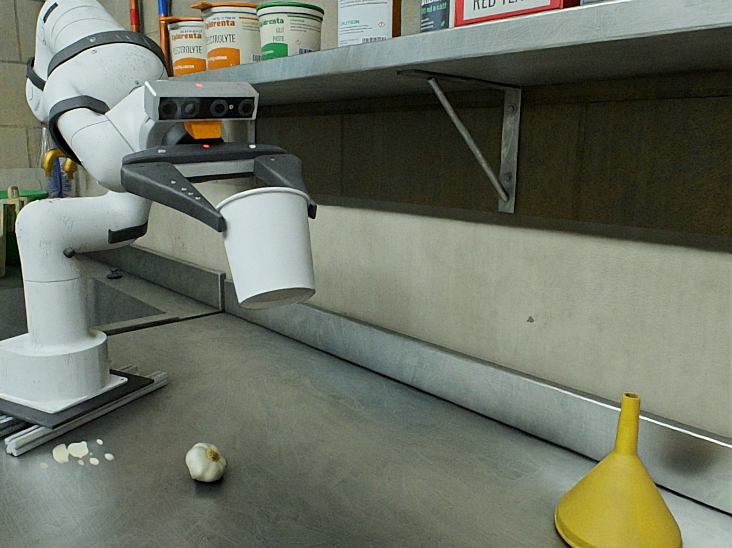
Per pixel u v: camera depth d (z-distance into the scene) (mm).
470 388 870
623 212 692
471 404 872
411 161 924
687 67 574
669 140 645
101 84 575
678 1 407
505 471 711
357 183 1022
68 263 808
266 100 1059
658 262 670
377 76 689
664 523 557
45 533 582
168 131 511
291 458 734
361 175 1012
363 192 1014
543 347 794
